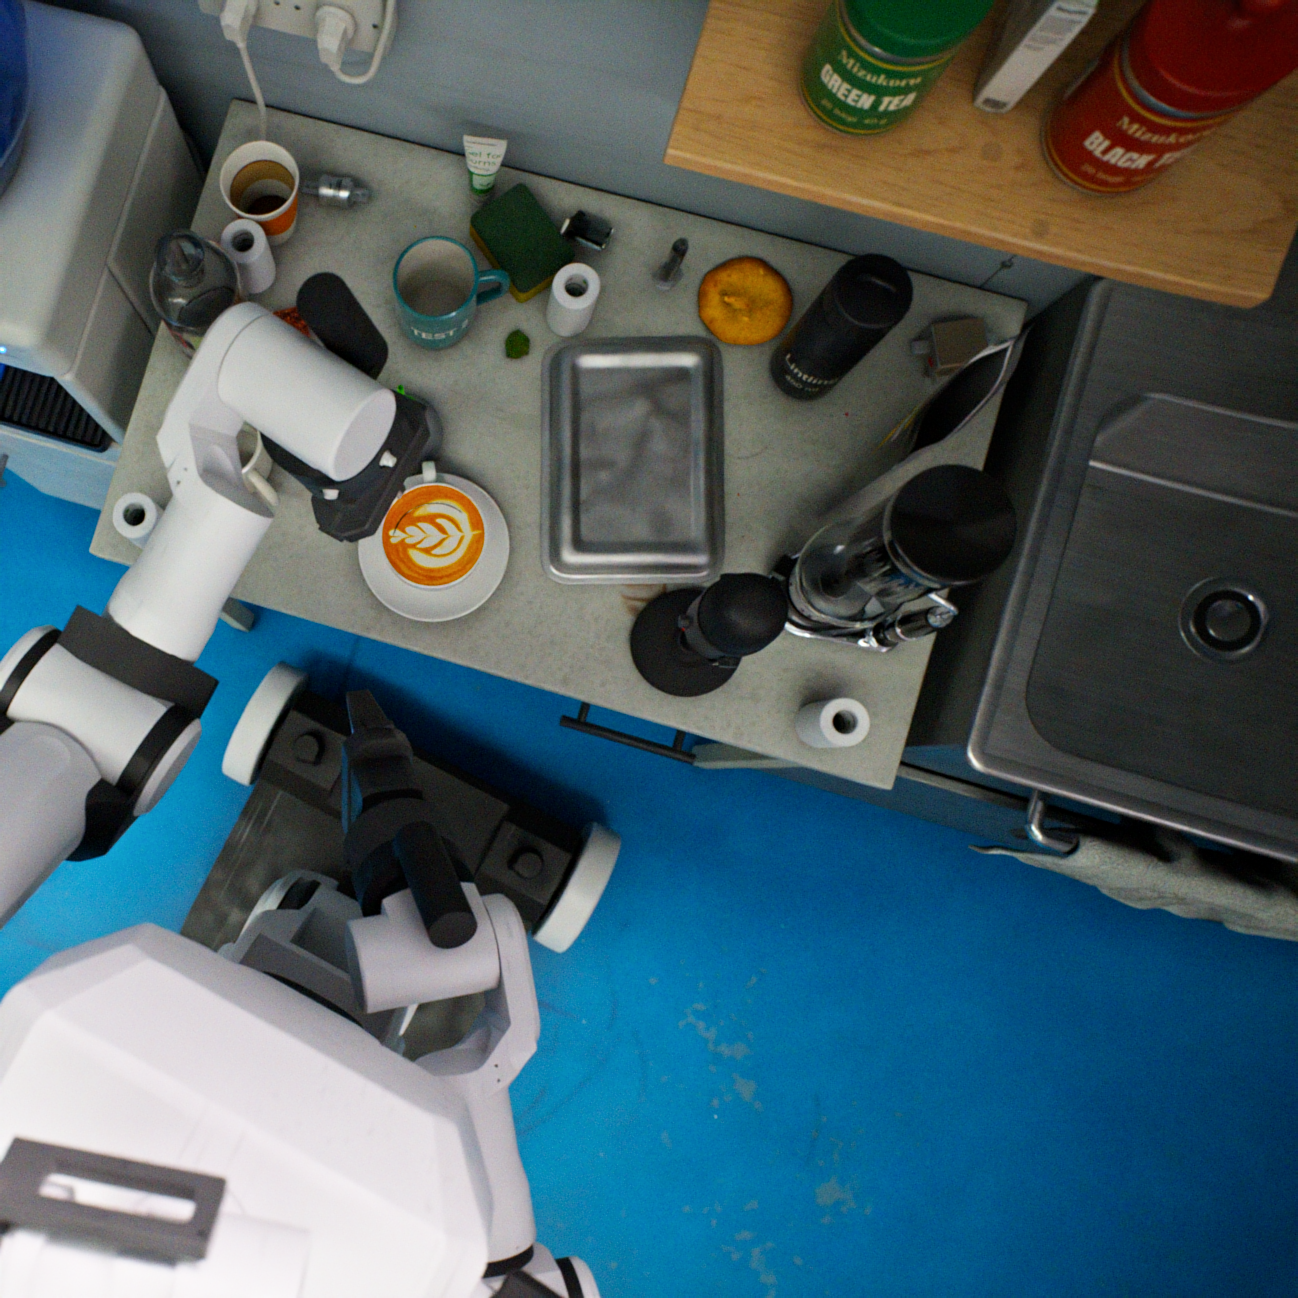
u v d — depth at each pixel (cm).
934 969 185.7
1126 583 121.3
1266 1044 181.0
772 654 116.8
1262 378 106.9
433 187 123.0
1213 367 107.4
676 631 115.4
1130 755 120.0
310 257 123.6
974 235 79.3
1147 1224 180.6
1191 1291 179.6
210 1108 55.1
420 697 195.4
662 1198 186.7
